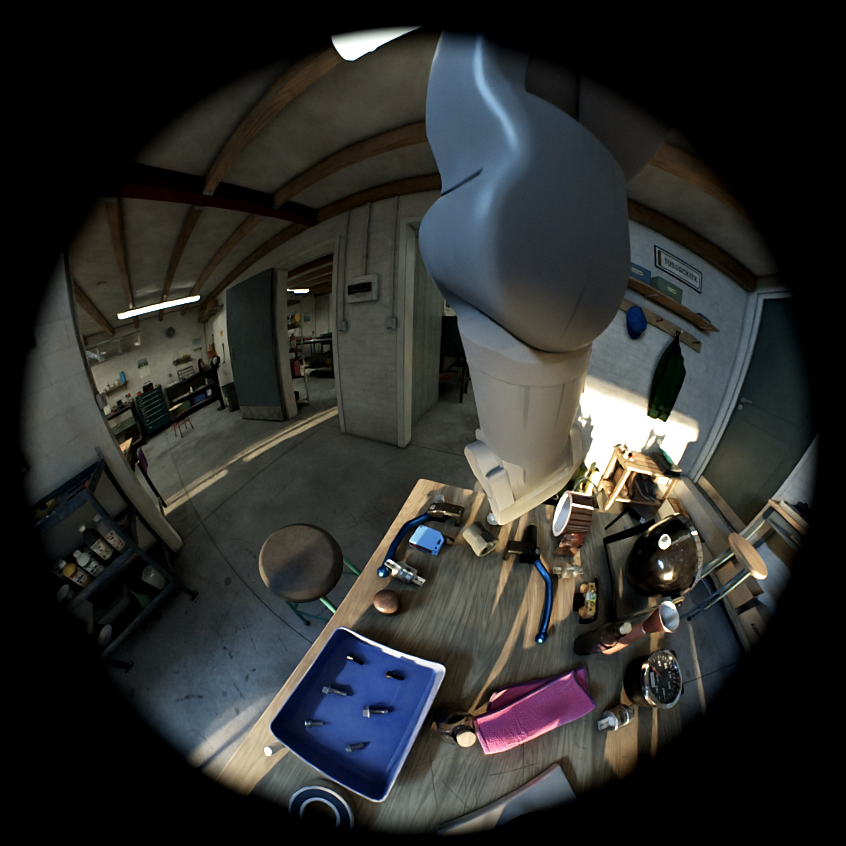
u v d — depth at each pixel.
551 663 0.122
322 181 0.687
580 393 0.079
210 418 2.651
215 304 2.258
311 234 1.333
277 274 1.666
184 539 0.751
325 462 1.836
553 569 0.259
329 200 0.993
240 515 1.146
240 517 1.130
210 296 2.238
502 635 0.185
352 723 0.065
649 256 0.474
